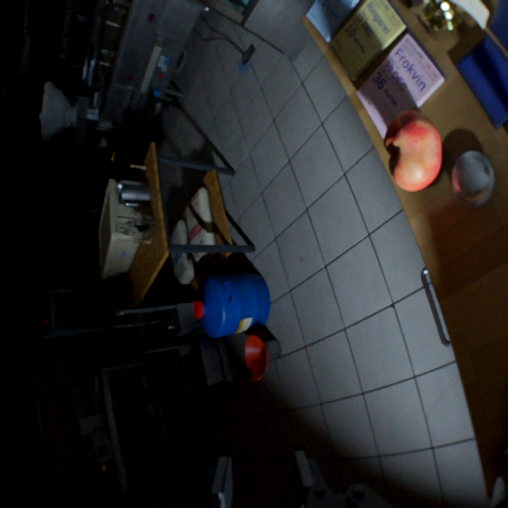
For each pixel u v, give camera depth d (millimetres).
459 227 342
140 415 4602
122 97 2626
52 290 4023
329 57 533
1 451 2883
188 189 2745
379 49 424
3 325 3741
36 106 4323
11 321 3868
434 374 932
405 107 395
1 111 3503
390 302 1120
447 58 335
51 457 3465
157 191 1507
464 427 800
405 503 955
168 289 3183
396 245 1101
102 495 3717
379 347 1155
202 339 1902
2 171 4032
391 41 409
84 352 4599
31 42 3328
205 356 1861
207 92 2468
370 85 447
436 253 373
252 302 1649
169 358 3211
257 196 1874
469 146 323
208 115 2439
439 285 368
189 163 1818
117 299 4761
